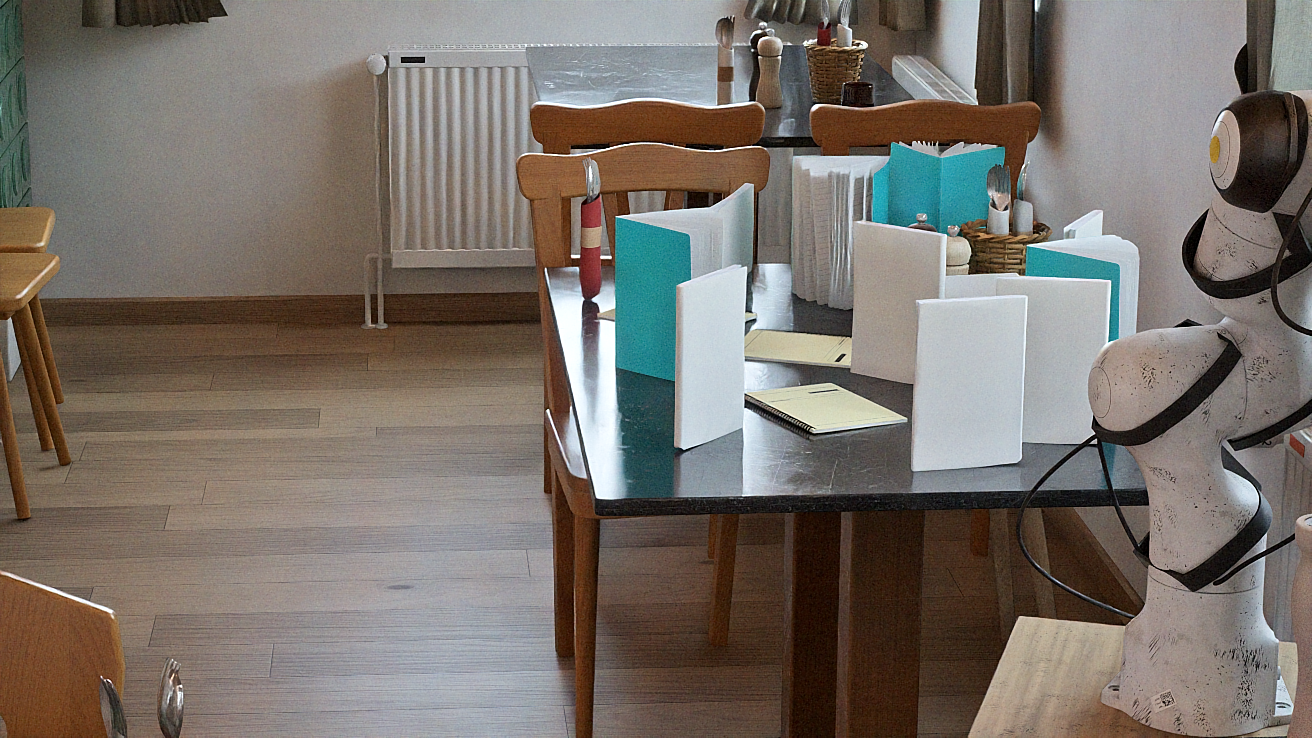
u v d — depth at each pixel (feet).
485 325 23.241
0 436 20.035
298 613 16.566
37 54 22.539
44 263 18.737
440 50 22.484
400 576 17.212
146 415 20.583
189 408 20.771
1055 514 18.224
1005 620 16.097
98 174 22.836
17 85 22.002
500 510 18.485
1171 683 8.812
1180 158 15.290
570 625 15.846
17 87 22.000
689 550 17.731
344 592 16.925
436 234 22.882
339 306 23.261
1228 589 8.712
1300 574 7.877
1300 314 8.401
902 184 14.156
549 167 15.217
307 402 20.953
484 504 18.606
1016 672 9.310
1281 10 12.349
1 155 21.092
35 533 17.952
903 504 10.840
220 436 20.079
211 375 21.665
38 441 19.923
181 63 22.659
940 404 11.062
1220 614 8.729
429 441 20.000
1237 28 14.206
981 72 18.856
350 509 18.481
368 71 22.264
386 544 17.797
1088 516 17.498
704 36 22.977
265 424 20.382
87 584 17.027
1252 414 8.587
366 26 22.712
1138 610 16.172
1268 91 7.775
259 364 21.991
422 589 16.988
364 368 21.900
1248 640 8.788
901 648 12.012
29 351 19.011
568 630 15.856
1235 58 14.248
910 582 11.936
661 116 16.750
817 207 13.664
